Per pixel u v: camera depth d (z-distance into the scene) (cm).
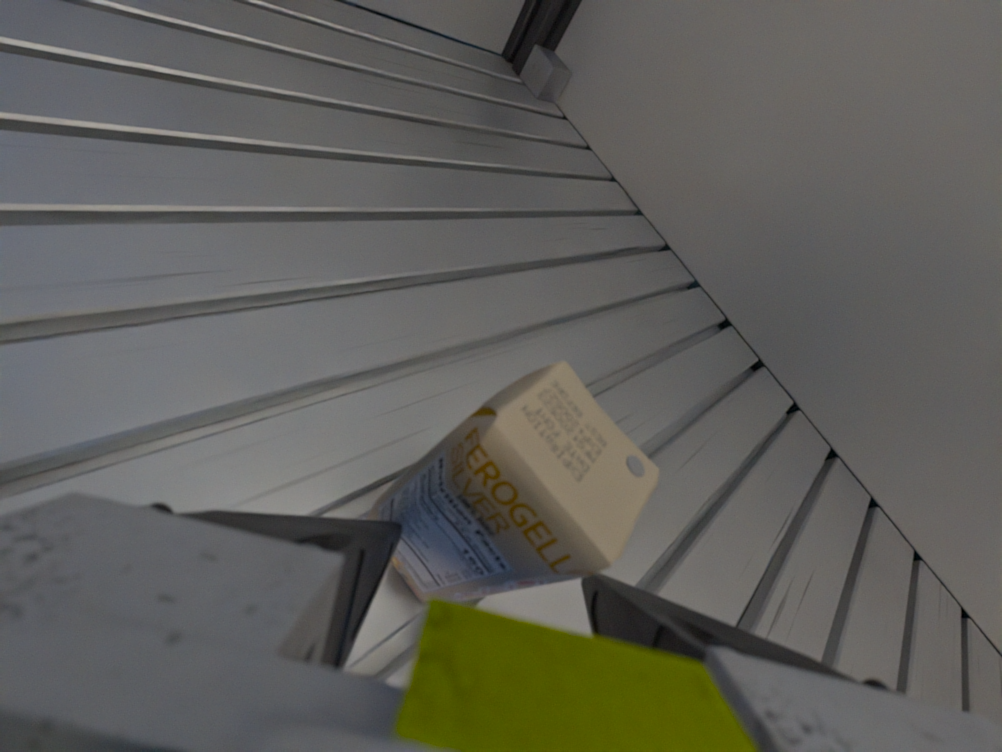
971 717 6.1
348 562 6.6
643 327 33.6
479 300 25.6
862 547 33.3
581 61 46.7
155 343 15.6
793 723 5.1
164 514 6.2
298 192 22.9
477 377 22.4
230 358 16.6
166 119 21.1
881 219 32.7
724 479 28.5
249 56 26.8
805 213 35.9
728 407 33.7
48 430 12.9
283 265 20.1
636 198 46.2
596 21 44.4
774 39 34.5
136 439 14.4
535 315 27.6
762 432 34.3
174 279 17.2
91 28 21.7
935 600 33.8
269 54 27.9
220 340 16.8
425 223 26.9
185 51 24.2
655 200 44.7
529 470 8.5
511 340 27.0
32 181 16.5
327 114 27.7
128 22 23.2
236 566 5.5
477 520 9.7
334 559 6.1
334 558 6.1
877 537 34.6
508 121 41.2
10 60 18.6
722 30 36.8
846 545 31.7
